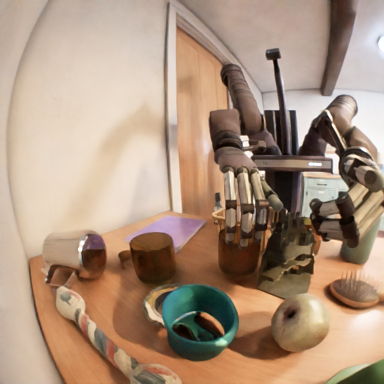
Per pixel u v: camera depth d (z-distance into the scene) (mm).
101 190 501
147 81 602
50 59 262
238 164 244
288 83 1904
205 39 942
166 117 714
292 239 259
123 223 580
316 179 1837
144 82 590
